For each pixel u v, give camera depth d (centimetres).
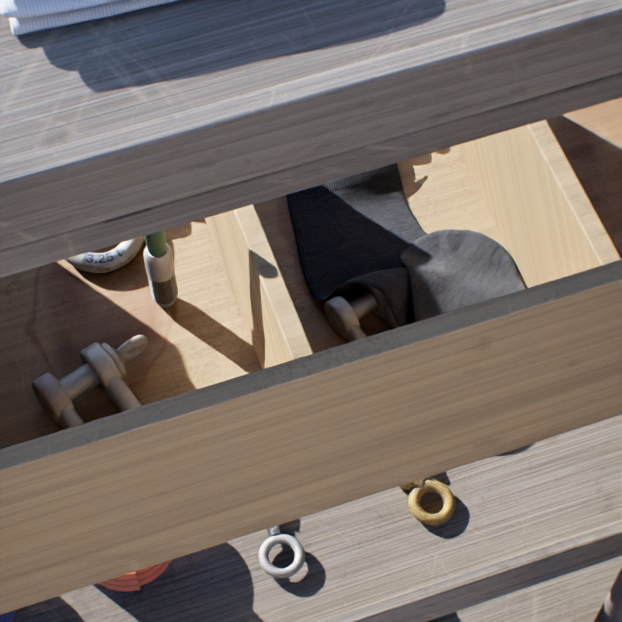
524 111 73.8
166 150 67.0
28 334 115.9
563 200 103.5
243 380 90.7
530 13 75.9
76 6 74.5
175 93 73.9
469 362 96.6
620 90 75.1
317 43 75.3
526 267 115.6
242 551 144.8
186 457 94.8
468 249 118.4
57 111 73.5
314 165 71.9
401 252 118.4
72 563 103.2
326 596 142.4
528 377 101.7
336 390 93.7
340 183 120.8
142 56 75.1
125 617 141.8
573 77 72.7
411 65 68.0
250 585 143.1
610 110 125.3
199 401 90.1
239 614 141.7
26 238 69.2
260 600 142.3
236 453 96.7
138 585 141.2
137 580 140.0
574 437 150.0
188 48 75.3
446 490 146.1
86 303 117.1
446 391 99.3
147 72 74.6
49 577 104.0
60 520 96.6
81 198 68.0
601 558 144.3
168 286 113.5
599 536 139.4
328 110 68.5
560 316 95.2
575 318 96.2
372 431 100.9
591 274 93.9
